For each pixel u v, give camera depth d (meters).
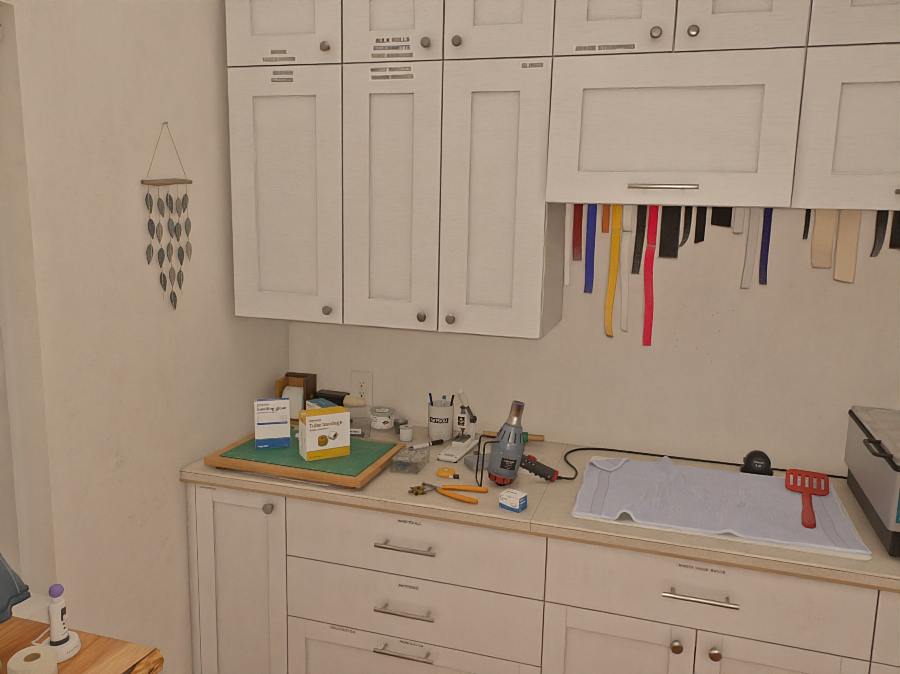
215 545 2.235
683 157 1.877
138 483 2.031
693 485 2.130
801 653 1.765
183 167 2.116
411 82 2.068
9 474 1.733
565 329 2.448
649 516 1.913
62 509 1.782
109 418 1.908
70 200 1.737
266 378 2.630
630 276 2.360
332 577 2.122
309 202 2.227
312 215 2.230
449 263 2.118
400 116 2.101
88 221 1.794
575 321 2.434
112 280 1.883
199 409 2.268
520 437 2.083
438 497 2.023
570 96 1.941
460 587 2.006
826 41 1.758
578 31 1.917
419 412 2.652
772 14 1.782
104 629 1.949
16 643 1.610
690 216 1.970
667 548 1.795
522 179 2.019
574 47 1.926
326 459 2.190
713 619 1.815
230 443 2.424
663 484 2.107
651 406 2.404
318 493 2.063
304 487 2.075
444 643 2.047
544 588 1.938
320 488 2.067
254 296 2.324
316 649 2.185
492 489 2.088
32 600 1.779
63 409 1.762
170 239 2.069
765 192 1.820
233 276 2.390
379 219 2.169
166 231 2.065
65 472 1.782
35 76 1.623
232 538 2.213
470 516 1.936
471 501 1.981
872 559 1.732
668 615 1.846
